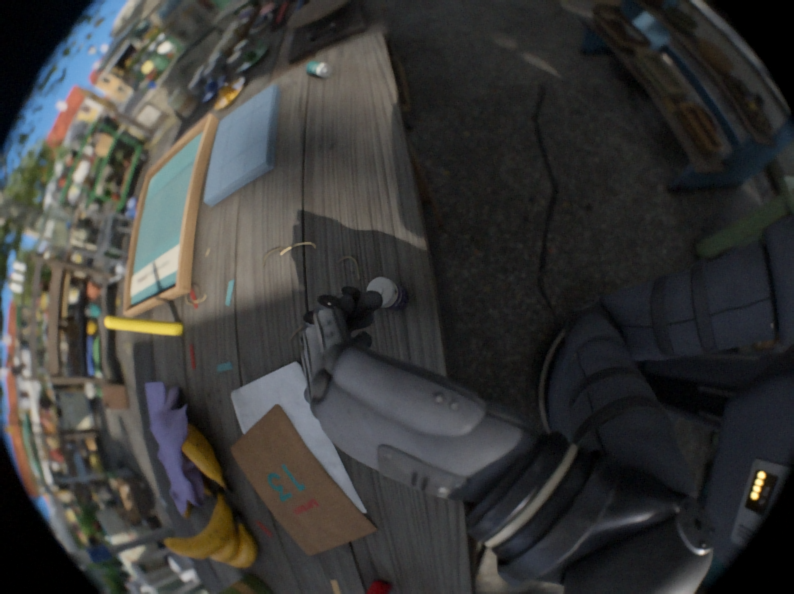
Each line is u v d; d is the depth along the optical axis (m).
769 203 0.280
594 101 0.991
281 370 0.306
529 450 0.088
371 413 0.107
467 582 0.207
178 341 0.387
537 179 1.035
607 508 0.059
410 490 0.249
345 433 0.113
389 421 0.104
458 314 1.053
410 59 1.335
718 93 0.685
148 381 0.414
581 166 0.984
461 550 0.220
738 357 0.252
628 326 0.241
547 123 1.051
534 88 1.091
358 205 0.314
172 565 1.118
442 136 1.186
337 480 0.270
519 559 0.062
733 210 0.689
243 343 0.336
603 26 0.713
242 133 0.389
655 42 0.727
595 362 0.190
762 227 0.340
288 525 0.277
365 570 0.242
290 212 0.343
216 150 0.408
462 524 0.227
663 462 0.074
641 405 0.116
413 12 1.439
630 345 0.249
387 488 0.256
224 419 0.332
